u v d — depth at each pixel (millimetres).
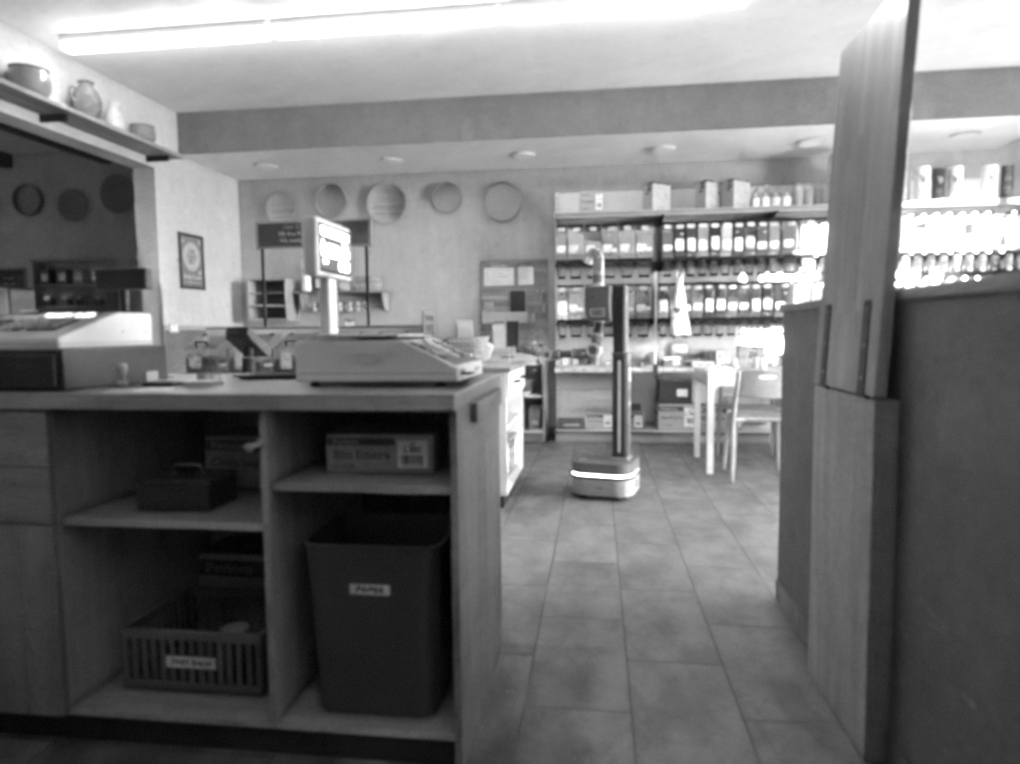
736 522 3685
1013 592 1146
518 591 2740
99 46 4492
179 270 6148
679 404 6278
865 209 1682
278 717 1654
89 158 7092
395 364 1696
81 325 1799
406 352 1689
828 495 1889
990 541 1213
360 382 1876
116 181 7305
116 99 5351
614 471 4110
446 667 1766
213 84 5430
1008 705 1160
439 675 1684
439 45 4734
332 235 1858
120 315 1921
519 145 5925
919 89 5310
